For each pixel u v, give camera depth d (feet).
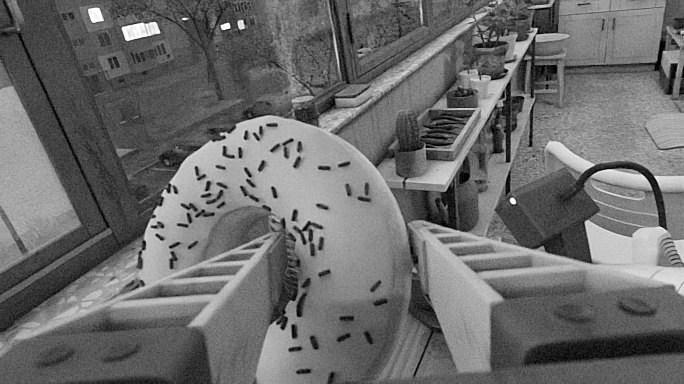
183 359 0.184
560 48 11.650
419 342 2.064
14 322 1.597
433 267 0.350
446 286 0.305
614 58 13.916
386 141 4.247
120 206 1.950
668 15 14.044
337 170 0.418
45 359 0.181
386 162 4.021
